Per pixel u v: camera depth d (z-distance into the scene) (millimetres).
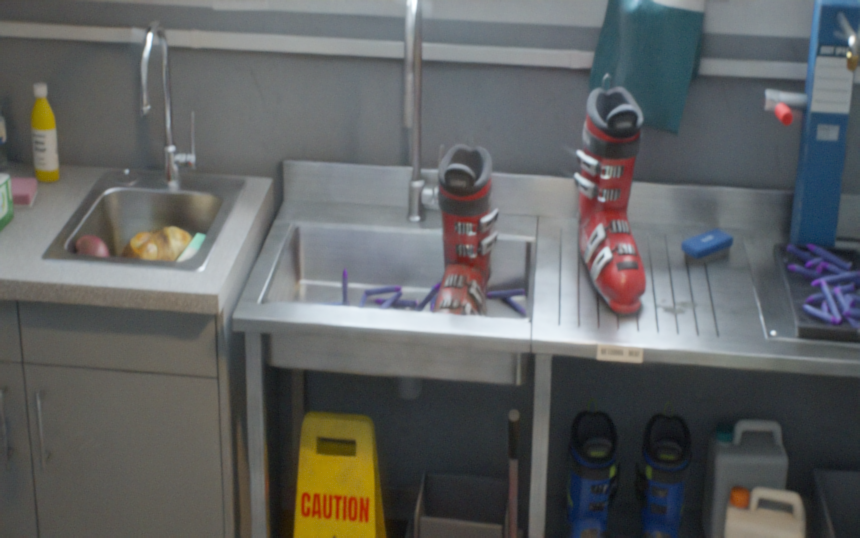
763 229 3437
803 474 3675
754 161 3420
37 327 3134
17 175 3550
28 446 3237
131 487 3241
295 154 3551
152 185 3502
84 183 3513
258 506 3201
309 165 3520
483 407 3719
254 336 3063
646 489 3324
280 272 3249
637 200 3451
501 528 3265
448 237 3171
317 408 3777
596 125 3044
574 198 3468
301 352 3110
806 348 2939
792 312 3012
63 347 3143
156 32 3307
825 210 3267
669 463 3265
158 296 3029
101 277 3070
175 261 3137
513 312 3354
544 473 3090
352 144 3525
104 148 3605
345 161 3541
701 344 2947
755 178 3433
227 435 3167
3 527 3317
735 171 3433
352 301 3389
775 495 3189
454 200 3105
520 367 3062
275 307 3060
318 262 3456
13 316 3132
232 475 3224
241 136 3552
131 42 3489
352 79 3470
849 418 3609
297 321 3011
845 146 3214
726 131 3404
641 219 3465
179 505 3241
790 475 3680
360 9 3411
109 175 3552
